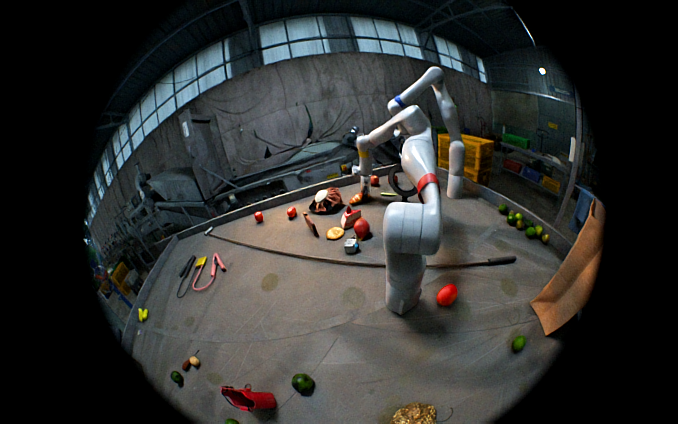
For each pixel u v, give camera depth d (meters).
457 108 3.221
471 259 0.451
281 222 0.947
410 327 0.333
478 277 0.381
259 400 0.132
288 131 2.919
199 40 1.034
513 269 0.329
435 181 0.274
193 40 0.909
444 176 1.027
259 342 0.337
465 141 1.208
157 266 0.623
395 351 0.284
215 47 1.469
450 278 0.424
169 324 0.297
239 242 0.804
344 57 2.475
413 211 0.244
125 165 1.313
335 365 0.277
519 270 0.310
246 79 2.141
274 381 0.226
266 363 0.275
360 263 0.563
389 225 0.250
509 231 0.471
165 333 0.243
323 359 0.295
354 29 2.203
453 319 0.305
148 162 1.783
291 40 2.064
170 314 0.348
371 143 0.739
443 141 1.535
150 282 0.483
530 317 0.158
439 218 0.226
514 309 0.220
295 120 2.853
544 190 1.415
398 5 1.503
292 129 2.922
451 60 2.975
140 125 1.286
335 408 0.164
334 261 0.600
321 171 1.968
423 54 2.751
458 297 0.357
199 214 1.741
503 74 2.600
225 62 1.785
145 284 0.422
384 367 0.252
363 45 2.495
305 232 0.816
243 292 0.519
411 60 2.725
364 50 2.576
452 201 0.785
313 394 0.201
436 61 2.993
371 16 1.978
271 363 0.278
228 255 0.740
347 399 0.186
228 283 0.562
